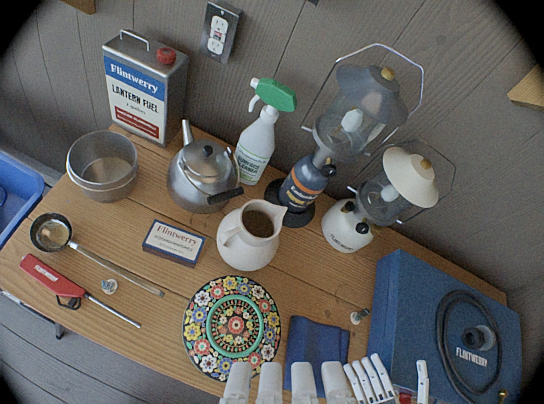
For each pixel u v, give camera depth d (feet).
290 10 1.638
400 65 1.686
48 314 1.530
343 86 1.424
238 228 1.678
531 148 1.747
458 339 2.085
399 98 1.484
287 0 1.594
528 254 2.558
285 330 2.006
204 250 2.079
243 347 1.619
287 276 2.215
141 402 3.519
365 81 1.416
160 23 1.946
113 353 3.682
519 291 2.996
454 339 2.071
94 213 1.918
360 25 1.581
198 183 1.953
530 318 2.695
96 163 2.089
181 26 1.925
